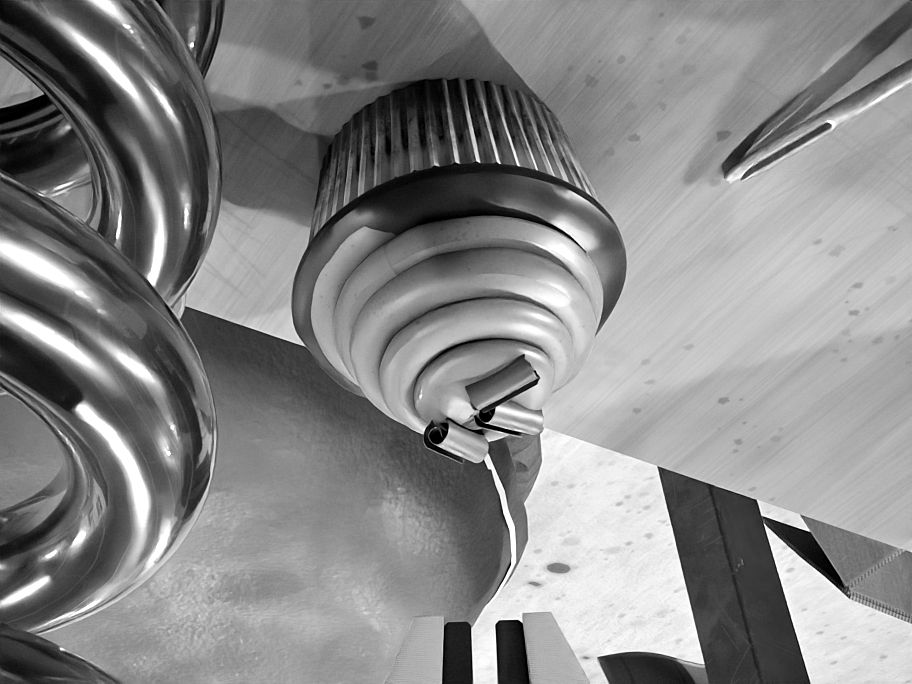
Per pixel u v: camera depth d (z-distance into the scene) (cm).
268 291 30.8
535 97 27.4
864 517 40.4
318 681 56.2
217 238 29.5
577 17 26.1
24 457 43.0
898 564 107.3
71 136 18.7
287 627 53.6
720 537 98.7
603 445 36.4
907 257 32.1
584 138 28.4
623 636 201.5
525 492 62.7
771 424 36.5
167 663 55.1
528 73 27.0
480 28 26.1
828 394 35.7
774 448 37.3
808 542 110.7
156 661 55.0
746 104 28.1
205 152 14.1
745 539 99.6
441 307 24.0
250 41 25.8
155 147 13.6
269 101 26.9
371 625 53.0
